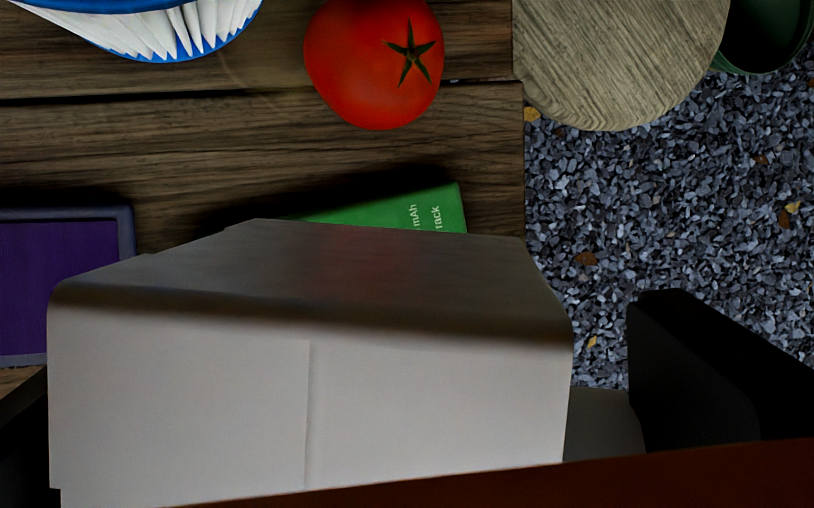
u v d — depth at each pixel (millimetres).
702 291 1447
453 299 77
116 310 71
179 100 327
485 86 367
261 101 337
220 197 341
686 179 1375
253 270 86
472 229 382
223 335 70
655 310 93
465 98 365
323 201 356
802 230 1482
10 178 314
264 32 331
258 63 333
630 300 1398
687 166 1370
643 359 96
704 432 78
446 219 358
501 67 367
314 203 355
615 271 1373
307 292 75
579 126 790
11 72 305
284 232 122
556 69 758
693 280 1433
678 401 85
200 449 72
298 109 343
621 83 783
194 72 326
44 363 325
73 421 73
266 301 71
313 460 72
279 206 350
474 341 69
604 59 771
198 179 336
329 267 91
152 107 324
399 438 71
